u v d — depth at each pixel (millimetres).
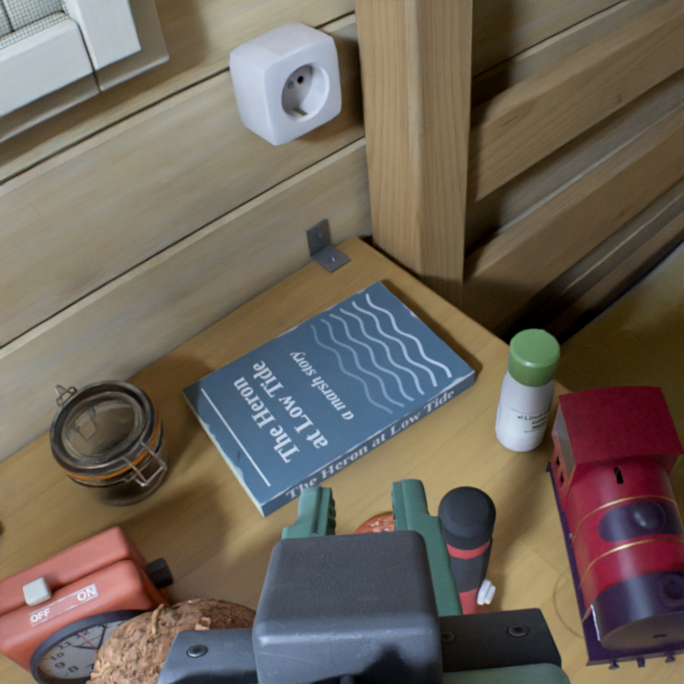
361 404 529
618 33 724
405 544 140
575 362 869
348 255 662
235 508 502
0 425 535
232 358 594
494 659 134
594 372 849
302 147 583
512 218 878
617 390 420
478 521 303
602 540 379
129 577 382
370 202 656
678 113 943
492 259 785
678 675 396
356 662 115
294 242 642
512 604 438
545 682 123
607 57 701
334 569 133
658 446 394
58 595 378
